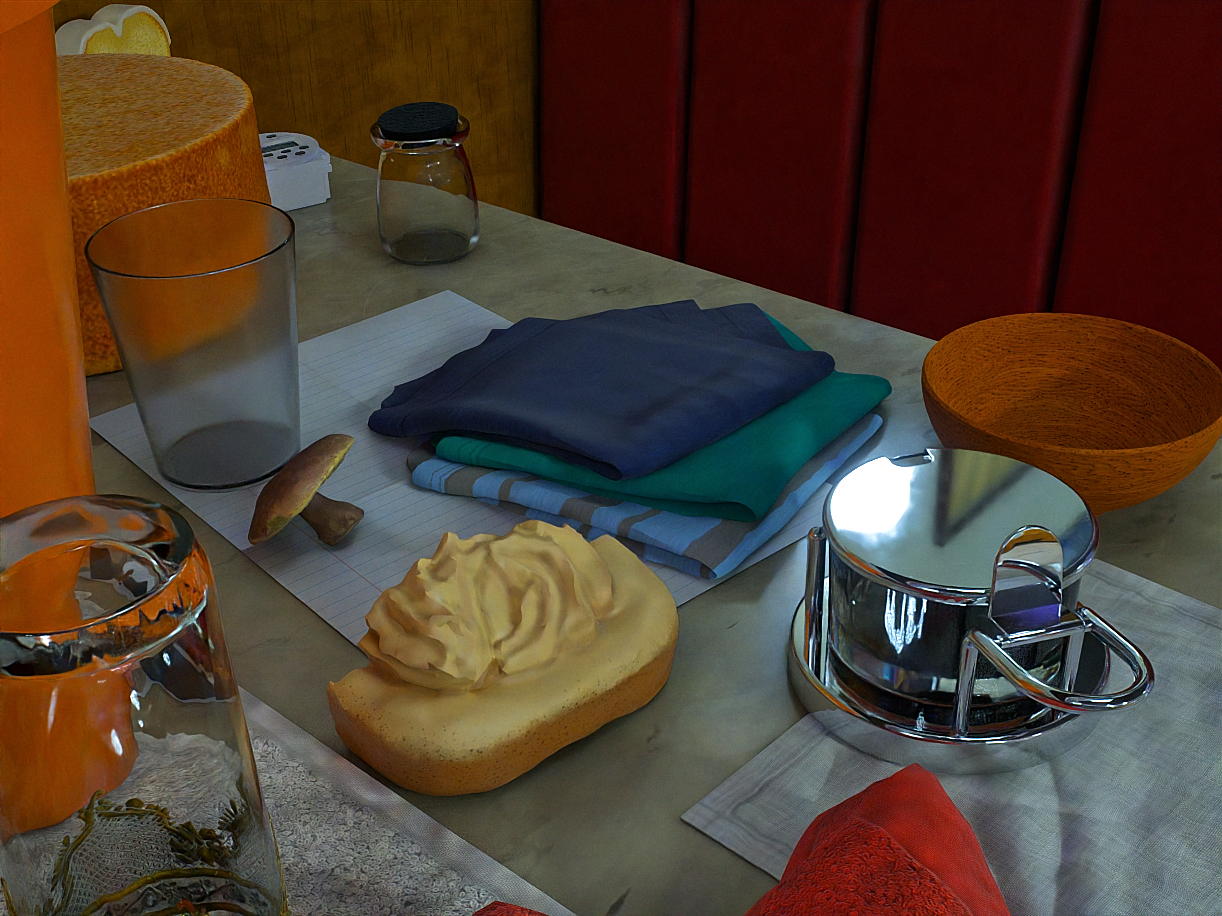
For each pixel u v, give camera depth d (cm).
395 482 67.2
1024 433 67.0
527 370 70.4
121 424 72.4
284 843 48.2
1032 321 67.5
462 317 81.3
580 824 49.1
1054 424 67.3
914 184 121.9
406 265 87.6
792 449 63.3
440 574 51.6
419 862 47.3
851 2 120.2
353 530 64.0
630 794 50.2
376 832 48.5
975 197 118.8
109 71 87.2
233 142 78.9
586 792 50.3
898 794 42.7
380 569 61.5
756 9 126.0
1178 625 56.8
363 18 127.7
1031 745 49.9
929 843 41.5
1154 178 109.0
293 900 46.1
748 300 82.2
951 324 124.1
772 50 126.3
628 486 62.9
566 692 49.9
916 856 41.2
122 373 77.1
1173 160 107.7
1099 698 43.5
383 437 70.6
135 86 84.6
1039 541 47.3
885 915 39.9
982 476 53.7
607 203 144.0
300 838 48.3
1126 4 106.2
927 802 42.4
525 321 76.3
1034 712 50.6
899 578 48.7
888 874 40.8
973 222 119.6
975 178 118.2
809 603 54.8
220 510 65.6
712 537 60.6
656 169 138.7
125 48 102.7
